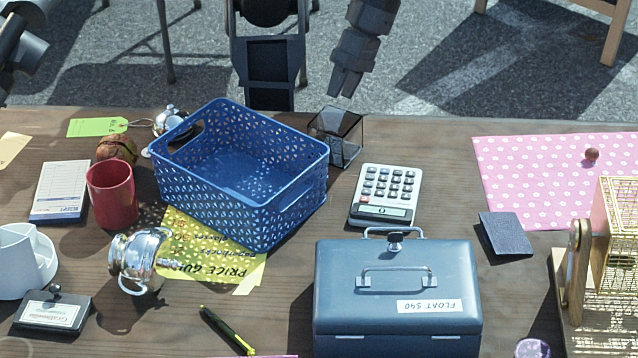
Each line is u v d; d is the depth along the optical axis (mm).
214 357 1430
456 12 3635
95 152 1825
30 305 1495
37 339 1465
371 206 1657
